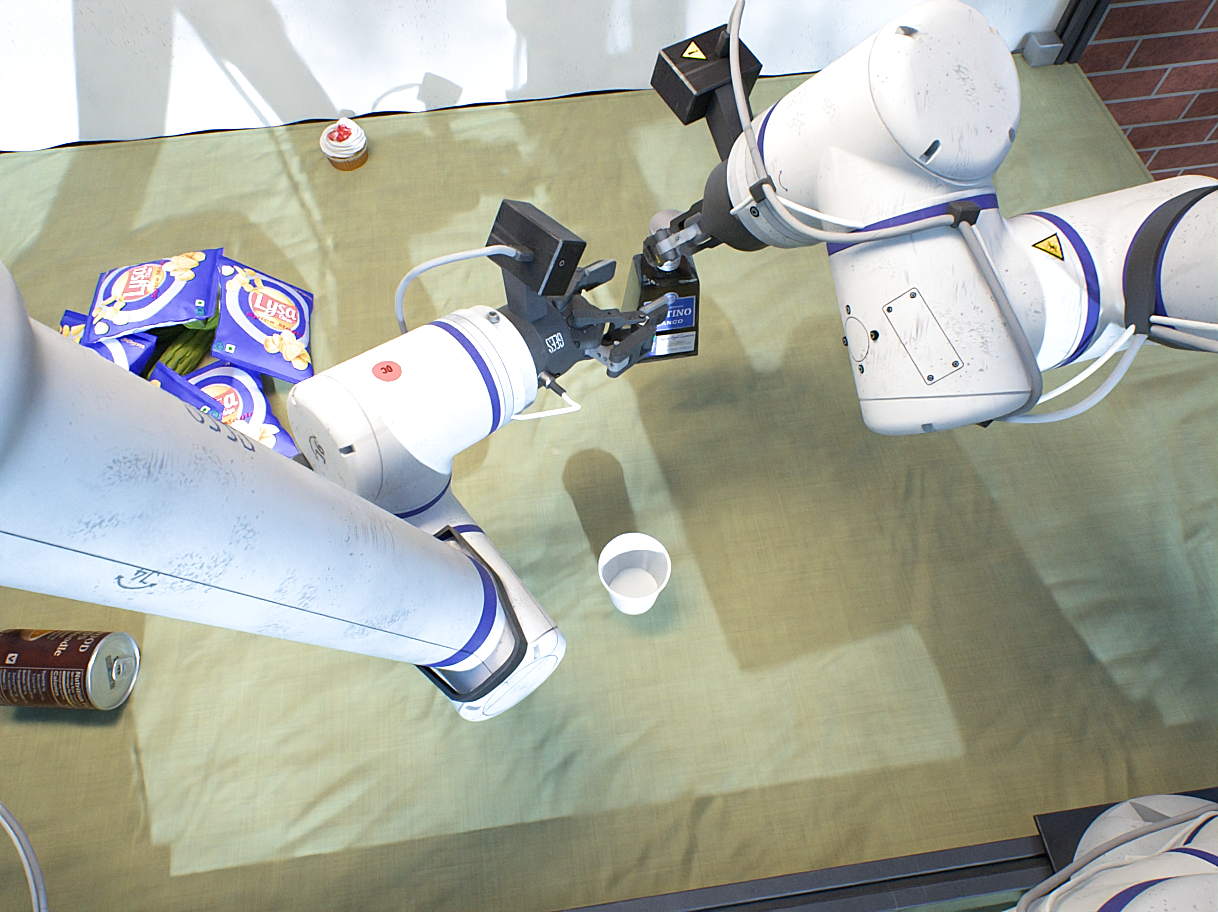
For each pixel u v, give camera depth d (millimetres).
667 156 1198
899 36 419
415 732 799
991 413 459
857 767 780
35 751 794
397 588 443
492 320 620
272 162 1199
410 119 1243
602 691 817
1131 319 448
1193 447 949
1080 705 806
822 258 1097
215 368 959
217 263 976
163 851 750
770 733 796
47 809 768
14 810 768
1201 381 994
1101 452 946
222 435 321
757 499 921
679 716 805
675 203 1150
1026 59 1296
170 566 297
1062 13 1266
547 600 865
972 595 863
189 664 835
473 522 666
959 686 816
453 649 545
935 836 750
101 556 271
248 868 742
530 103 1259
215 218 1145
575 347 671
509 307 647
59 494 245
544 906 725
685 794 769
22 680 758
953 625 847
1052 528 900
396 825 758
